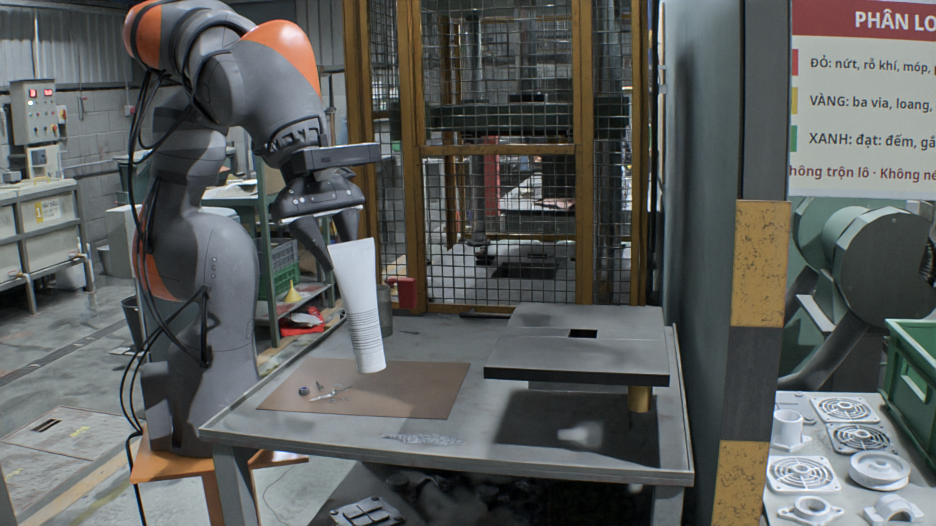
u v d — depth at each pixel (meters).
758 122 0.774
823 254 1.741
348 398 1.179
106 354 3.946
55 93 5.801
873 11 1.063
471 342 1.442
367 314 0.944
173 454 1.303
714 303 1.018
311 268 4.852
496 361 0.954
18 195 4.574
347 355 1.388
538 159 4.112
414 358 1.362
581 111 1.442
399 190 6.693
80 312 4.814
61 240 5.057
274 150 0.928
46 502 2.364
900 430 1.085
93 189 6.374
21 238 4.614
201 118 1.219
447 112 1.704
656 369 0.904
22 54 5.508
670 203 2.473
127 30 1.155
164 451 1.315
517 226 3.186
